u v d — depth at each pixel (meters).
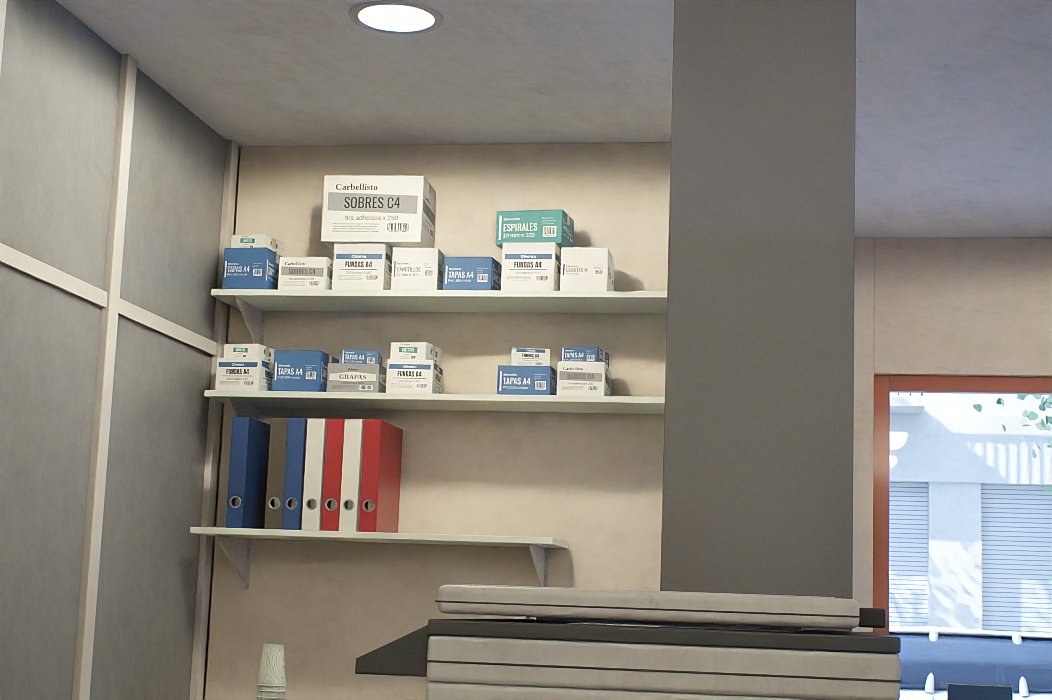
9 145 3.749
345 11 3.977
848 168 2.853
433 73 4.419
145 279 4.525
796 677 2.054
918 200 5.570
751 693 2.063
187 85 4.603
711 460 2.813
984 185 5.348
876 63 4.210
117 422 4.351
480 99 4.632
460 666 2.126
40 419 3.914
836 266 2.830
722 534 2.790
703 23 2.937
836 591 2.745
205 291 4.975
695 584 2.785
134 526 4.468
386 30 4.090
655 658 2.087
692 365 2.844
